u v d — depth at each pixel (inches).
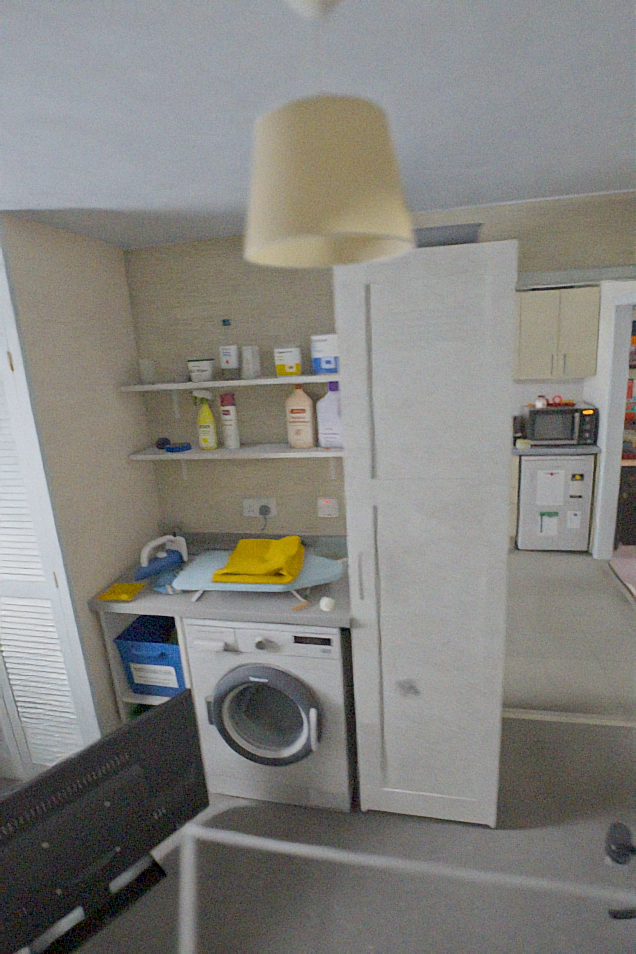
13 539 72.78
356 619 67.84
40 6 26.21
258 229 26.40
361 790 75.28
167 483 96.32
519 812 75.31
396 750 72.24
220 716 74.88
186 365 89.30
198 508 96.26
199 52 31.79
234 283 83.73
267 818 77.32
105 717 80.44
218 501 94.94
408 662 68.07
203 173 53.71
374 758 73.20
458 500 60.67
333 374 76.66
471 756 69.81
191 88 36.17
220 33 29.98
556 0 28.43
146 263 86.06
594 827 71.87
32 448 67.59
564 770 82.17
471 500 60.33
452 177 60.20
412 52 33.32
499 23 30.50
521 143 50.44
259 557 77.93
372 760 73.37
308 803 78.08
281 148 24.90
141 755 67.56
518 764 84.17
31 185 53.00
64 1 26.02
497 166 57.05
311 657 70.80
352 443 61.68
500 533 60.60
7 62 30.95
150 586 80.52
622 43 33.06
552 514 162.64
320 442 82.06
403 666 68.39
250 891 66.42
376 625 67.43
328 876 67.84
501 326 54.68
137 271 86.77
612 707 95.41
